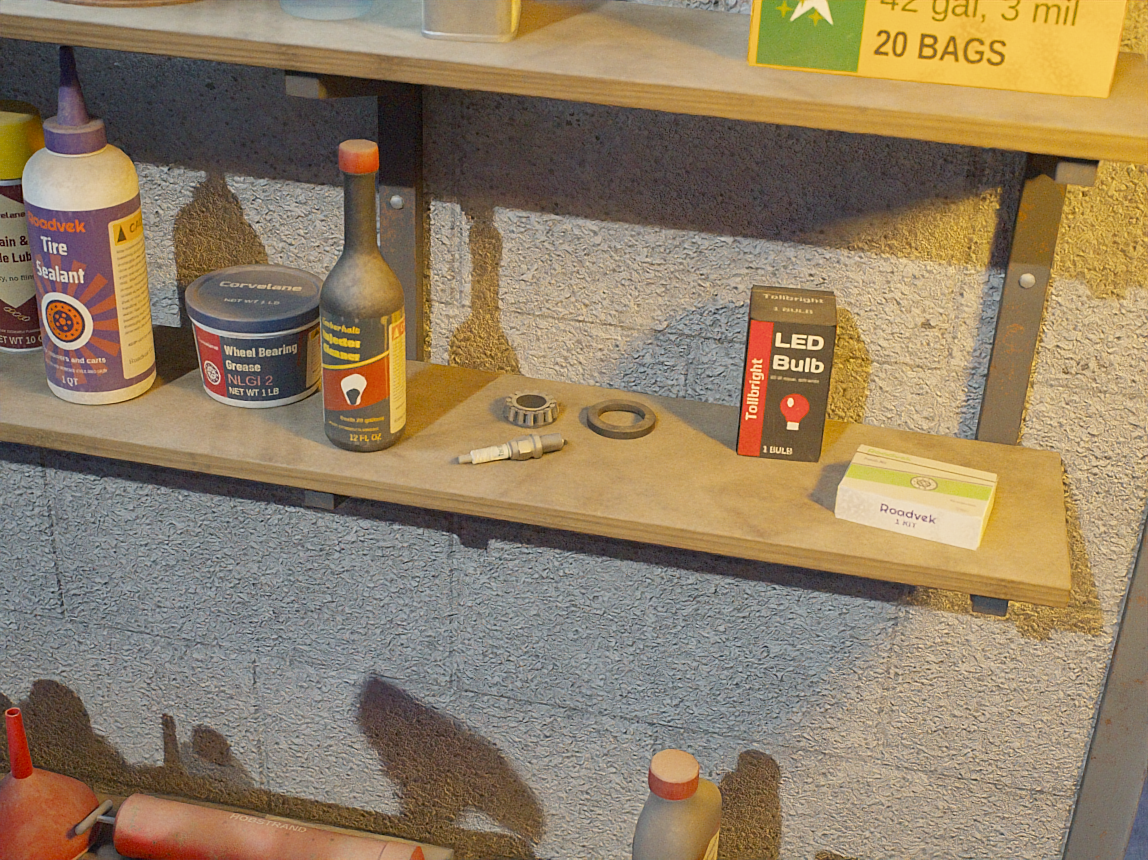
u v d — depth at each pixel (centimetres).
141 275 122.7
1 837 143.4
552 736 152.9
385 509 145.0
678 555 140.5
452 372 132.9
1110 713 137.2
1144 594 131.3
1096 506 129.6
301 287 127.1
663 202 125.7
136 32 104.6
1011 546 112.8
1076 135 94.6
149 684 161.2
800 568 138.6
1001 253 121.6
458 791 158.8
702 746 149.6
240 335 121.5
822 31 100.9
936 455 124.1
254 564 151.2
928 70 100.9
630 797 154.3
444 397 128.8
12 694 166.1
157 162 133.8
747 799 151.3
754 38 101.8
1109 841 143.4
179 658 158.7
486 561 145.2
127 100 131.8
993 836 147.0
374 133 128.3
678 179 124.5
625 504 115.3
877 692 142.5
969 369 126.6
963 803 146.0
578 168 125.9
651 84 98.7
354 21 108.0
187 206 135.1
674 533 113.3
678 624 143.8
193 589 154.3
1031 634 136.4
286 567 150.5
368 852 140.6
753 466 121.2
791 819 151.3
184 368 131.2
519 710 152.4
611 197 126.4
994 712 140.8
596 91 99.7
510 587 146.0
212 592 153.9
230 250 136.2
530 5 114.4
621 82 99.1
